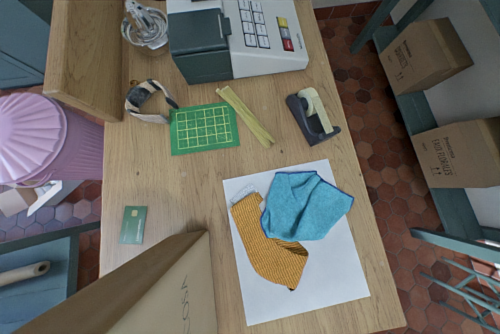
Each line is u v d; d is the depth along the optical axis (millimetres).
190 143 359
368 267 311
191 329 194
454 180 911
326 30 1553
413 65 1032
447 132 912
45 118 683
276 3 382
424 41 974
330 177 346
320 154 357
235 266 311
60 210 1210
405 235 1177
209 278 286
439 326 1062
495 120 869
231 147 360
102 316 109
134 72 399
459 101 1076
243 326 291
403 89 1121
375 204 1221
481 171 812
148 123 372
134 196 338
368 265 312
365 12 1565
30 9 862
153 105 381
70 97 268
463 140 850
